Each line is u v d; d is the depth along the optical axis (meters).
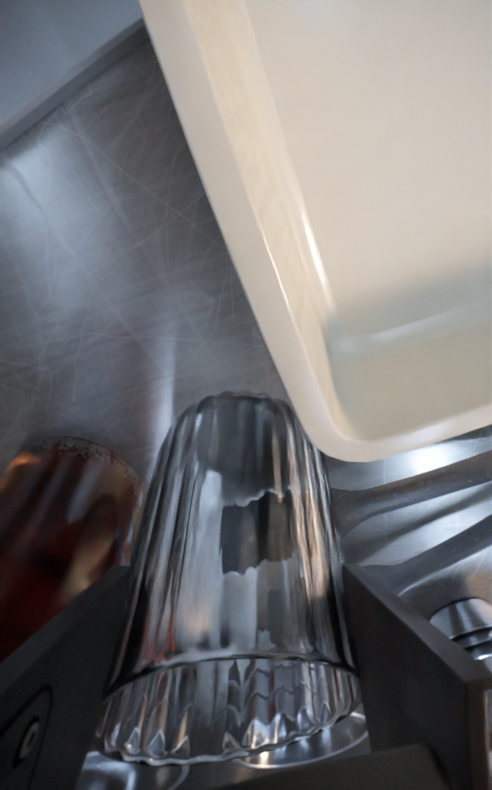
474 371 0.145
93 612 0.073
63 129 0.115
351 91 0.124
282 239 0.119
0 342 0.141
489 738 0.052
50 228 0.128
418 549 0.237
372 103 0.126
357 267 0.150
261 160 0.115
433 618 0.275
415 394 0.143
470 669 0.052
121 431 0.167
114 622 0.086
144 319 0.148
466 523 0.233
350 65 0.120
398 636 0.072
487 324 0.162
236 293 0.150
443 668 0.055
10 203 0.122
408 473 0.205
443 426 0.133
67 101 0.112
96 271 0.137
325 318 0.154
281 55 0.116
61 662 0.060
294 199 0.135
